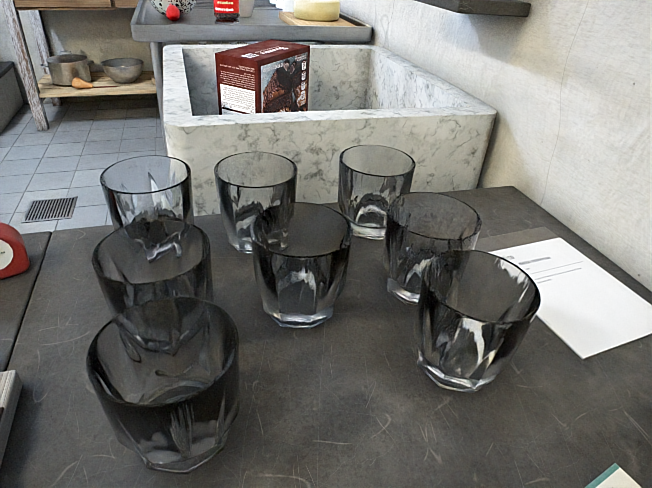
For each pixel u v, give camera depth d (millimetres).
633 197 548
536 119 688
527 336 455
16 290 459
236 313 455
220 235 569
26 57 2460
